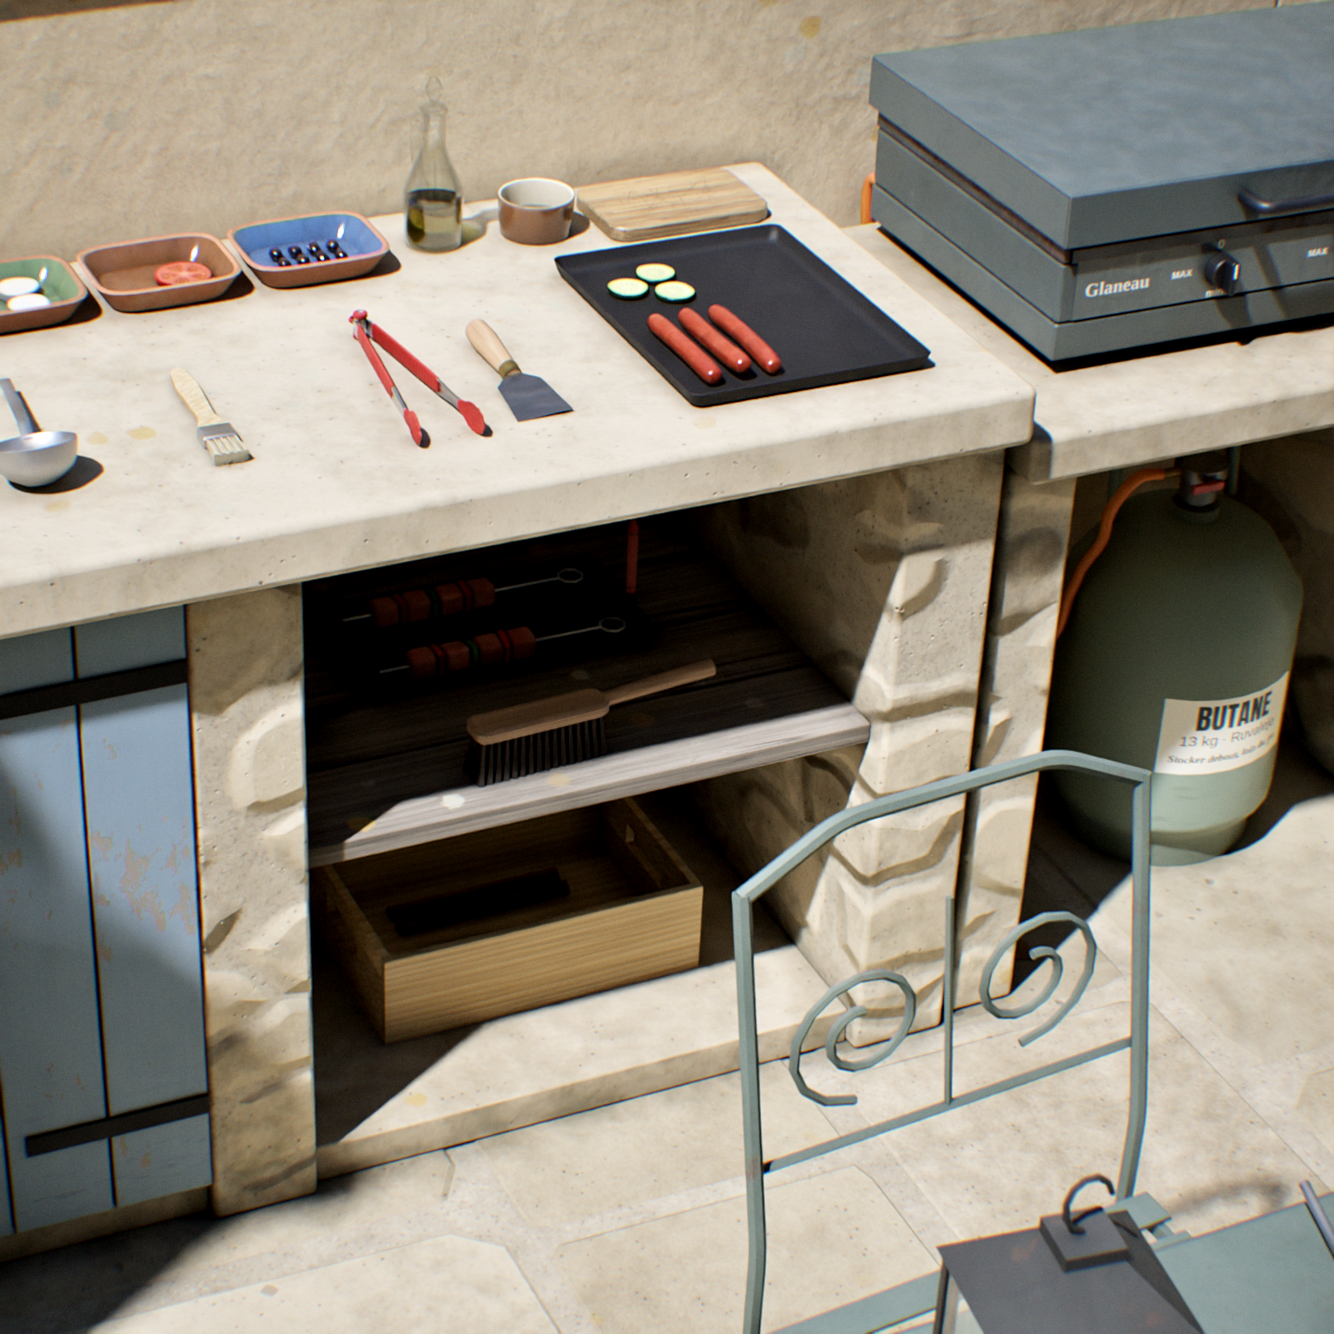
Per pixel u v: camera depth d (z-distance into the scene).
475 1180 3.422
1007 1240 1.955
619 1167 3.447
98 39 3.242
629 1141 3.486
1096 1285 1.912
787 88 3.646
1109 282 3.350
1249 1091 3.608
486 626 3.567
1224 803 3.927
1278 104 3.517
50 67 3.234
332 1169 3.401
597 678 3.485
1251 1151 3.510
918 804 2.486
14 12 3.186
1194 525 3.833
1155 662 3.810
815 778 3.590
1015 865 3.629
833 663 3.488
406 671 3.476
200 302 3.274
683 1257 3.323
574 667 3.503
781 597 3.580
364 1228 3.346
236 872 3.112
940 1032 3.682
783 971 3.685
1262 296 3.458
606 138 3.574
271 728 3.042
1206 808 3.921
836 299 3.340
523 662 3.470
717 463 3.053
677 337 3.192
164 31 3.270
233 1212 3.343
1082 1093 3.590
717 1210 3.391
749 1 3.564
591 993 3.631
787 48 3.618
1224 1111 3.570
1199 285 3.409
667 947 3.647
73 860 3.016
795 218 3.529
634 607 3.591
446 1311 3.237
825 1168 3.464
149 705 2.964
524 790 3.287
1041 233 3.337
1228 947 3.844
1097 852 4.011
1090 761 2.564
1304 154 3.389
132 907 3.075
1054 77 3.555
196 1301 3.232
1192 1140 3.524
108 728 2.956
